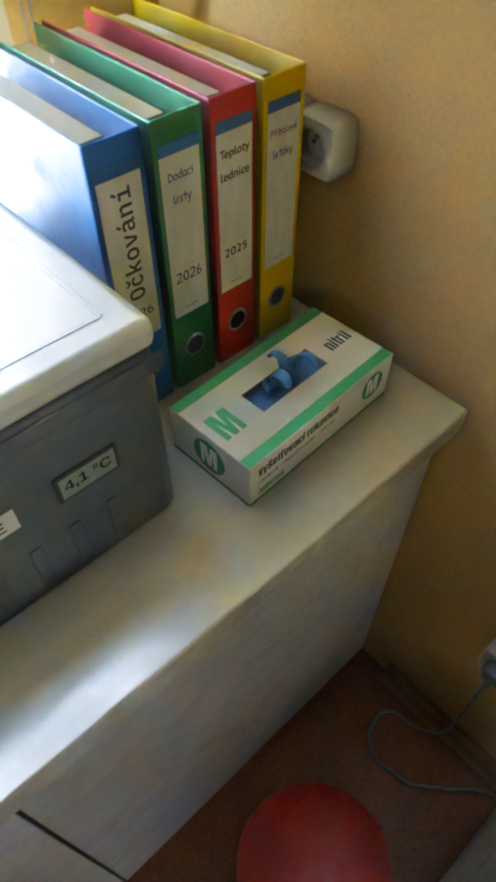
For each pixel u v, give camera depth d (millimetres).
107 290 503
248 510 662
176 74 622
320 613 920
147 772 787
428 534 1012
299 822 946
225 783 1274
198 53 630
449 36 569
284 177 682
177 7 806
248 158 630
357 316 863
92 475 536
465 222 659
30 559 549
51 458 492
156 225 608
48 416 463
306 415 658
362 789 1266
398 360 848
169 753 805
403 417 743
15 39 734
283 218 721
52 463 496
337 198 775
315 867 907
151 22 739
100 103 568
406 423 737
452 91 594
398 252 749
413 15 583
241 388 683
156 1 823
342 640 1150
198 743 875
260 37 731
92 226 560
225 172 620
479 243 660
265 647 824
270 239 727
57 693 543
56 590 605
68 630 579
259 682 910
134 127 523
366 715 1356
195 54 634
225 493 676
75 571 609
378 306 822
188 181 595
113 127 552
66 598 599
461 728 1291
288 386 656
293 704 1186
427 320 771
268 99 603
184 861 1190
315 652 1052
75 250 618
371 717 1353
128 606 594
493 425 782
